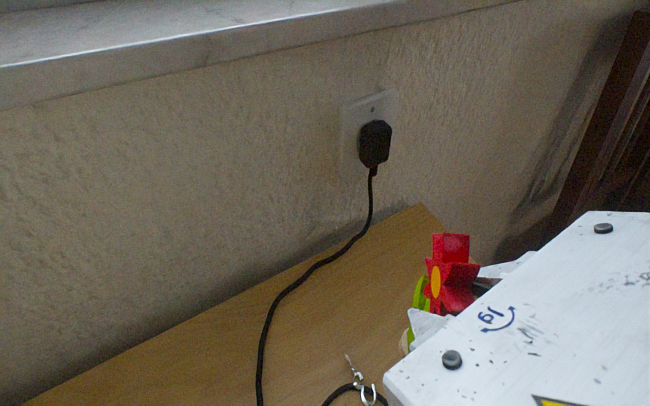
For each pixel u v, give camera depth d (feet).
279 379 0.937
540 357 0.258
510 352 0.275
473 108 1.492
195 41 0.673
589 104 2.235
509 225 2.671
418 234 1.334
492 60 1.380
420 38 1.100
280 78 0.903
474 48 1.277
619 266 0.319
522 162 2.129
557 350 0.258
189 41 0.667
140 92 0.738
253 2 0.849
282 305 1.103
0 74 0.543
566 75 1.821
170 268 1.042
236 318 1.068
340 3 0.850
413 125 1.323
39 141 0.684
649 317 0.251
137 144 0.792
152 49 0.639
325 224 1.352
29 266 0.805
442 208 1.852
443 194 1.770
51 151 0.705
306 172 1.141
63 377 1.040
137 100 0.743
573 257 0.363
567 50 1.681
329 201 1.289
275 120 0.965
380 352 0.994
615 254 0.338
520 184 2.318
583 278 0.324
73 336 0.980
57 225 0.791
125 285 0.985
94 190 0.794
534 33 1.442
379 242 1.302
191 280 1.117
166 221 0.946
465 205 1.999
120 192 0.831
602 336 0.252
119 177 0.810
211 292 1.200
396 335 1.032
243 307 1.097
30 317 0.876
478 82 1.408
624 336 0.244
